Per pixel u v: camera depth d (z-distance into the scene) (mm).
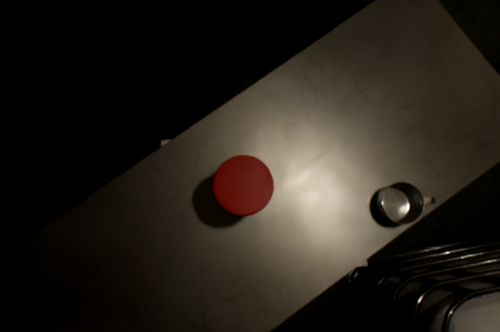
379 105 895
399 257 2316
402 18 921
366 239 857
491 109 897
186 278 840
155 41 2582
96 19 2594
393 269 1901
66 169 2468
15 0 2600
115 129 2505
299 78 900
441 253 2114
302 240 854
